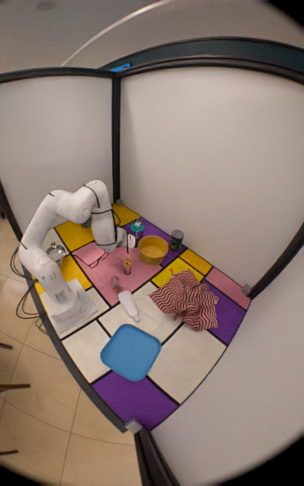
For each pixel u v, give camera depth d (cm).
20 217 75.7
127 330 50.4
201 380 34.2
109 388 33.6
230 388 19.5
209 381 30.6
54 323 49.0
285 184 34.4
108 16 56.2
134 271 71.8
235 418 9.6
